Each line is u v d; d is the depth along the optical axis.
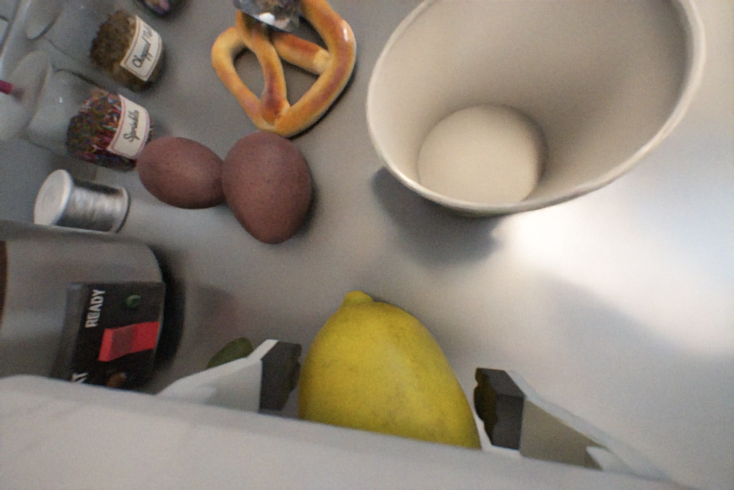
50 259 0.157
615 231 0.117
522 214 0.132
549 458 0.066
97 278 0.172
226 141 0.234
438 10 0.102
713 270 0.103
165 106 0.286
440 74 0.128
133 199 0.276
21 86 0.198
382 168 0.168
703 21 0.118
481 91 0.139
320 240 0.176
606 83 0.093
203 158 0.180
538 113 0.130
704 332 0.101
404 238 0.154
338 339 0.093
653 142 0.065
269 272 0.188
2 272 0.136
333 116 0.192
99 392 0.052
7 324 0.131
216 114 0.247
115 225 0.270
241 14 0.214
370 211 0.166
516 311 0.126
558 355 0.116
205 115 0.254
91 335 0.152
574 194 0.069
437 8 0.102
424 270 0.146
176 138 0.183
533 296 0.124
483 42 0.116
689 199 0.109
